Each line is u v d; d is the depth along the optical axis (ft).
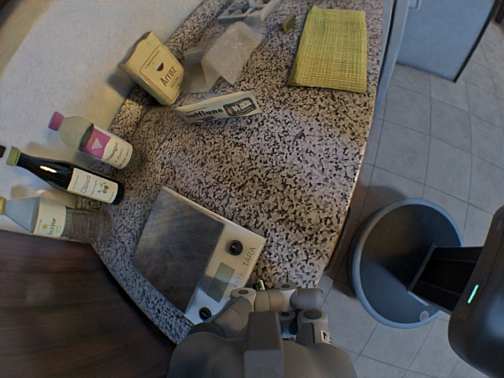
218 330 0.328
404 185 3.047
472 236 2.180
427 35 2.496
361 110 0.874
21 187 0.849
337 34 1.057
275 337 0.198
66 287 0.812
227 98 0.964
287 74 1.110
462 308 0.507
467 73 2.763
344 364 0.221
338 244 1.178
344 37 1.030
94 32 0.939
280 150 0.982
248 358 0.173
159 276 0.923
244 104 1.017
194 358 0.233
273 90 1.110
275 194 0.927
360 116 0.868
